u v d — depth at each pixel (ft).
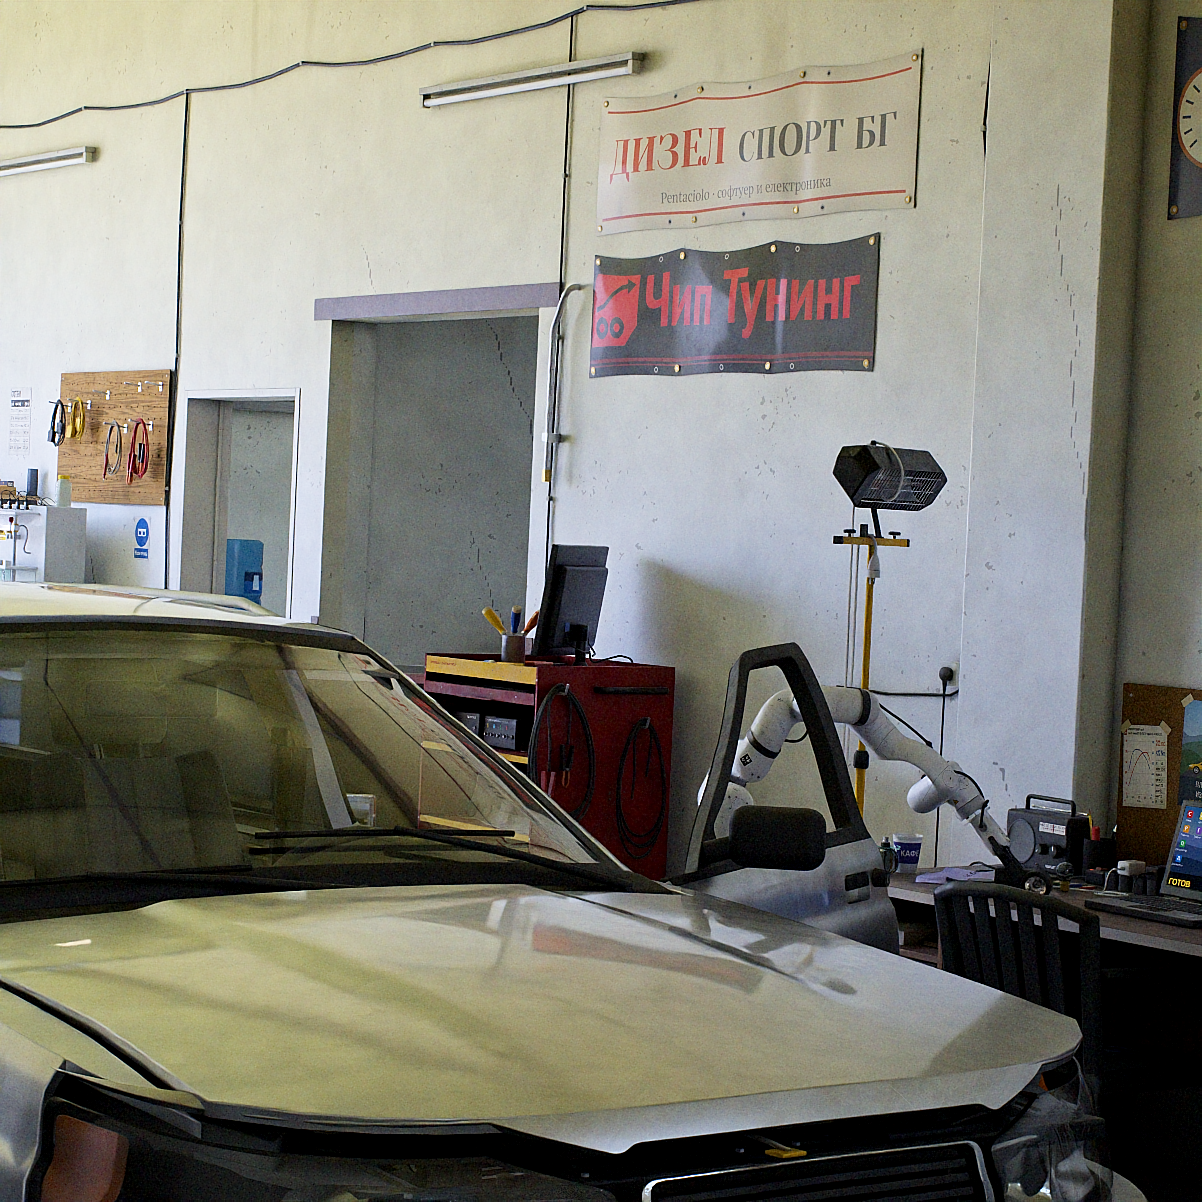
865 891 20.088
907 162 26.521
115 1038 11.868
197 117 37.439
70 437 39.504
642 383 29.699
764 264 28.112
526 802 17.454
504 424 36.425
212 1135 11.397
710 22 28.917
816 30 27.610
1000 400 24.914
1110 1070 20.744
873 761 26.755
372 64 34.028
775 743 21.827
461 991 12.608
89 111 39.931
